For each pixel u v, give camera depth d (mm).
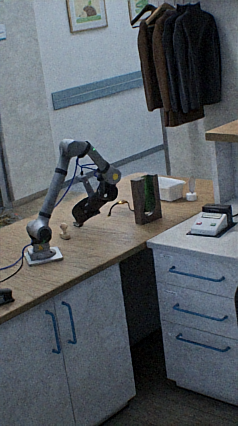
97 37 6694
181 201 3304
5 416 2436
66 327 2612
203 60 4820
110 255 2755
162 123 5504
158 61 4699
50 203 2766
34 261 2763
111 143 7021
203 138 5283
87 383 2735
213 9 4857
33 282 2589
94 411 2787
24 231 3169
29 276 2650
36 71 6189
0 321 2344
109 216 3219
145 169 6895
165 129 5502
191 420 2877
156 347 3515
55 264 2735
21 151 6179
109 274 2754
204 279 2689
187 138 5386
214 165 3128
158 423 2888
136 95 7210
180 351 2959
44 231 2735
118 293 2807
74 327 2589
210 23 4798
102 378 2798
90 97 6701
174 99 4725
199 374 2925
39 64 6204
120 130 7095
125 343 2878
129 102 7144
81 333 2676
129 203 3375
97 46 6709
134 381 3232
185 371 2977
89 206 2972
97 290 2713
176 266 2821
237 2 4708
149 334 3653
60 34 6341
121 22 6913
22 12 5983
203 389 2937
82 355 2695
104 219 3191
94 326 2726
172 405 3003
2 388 2411
